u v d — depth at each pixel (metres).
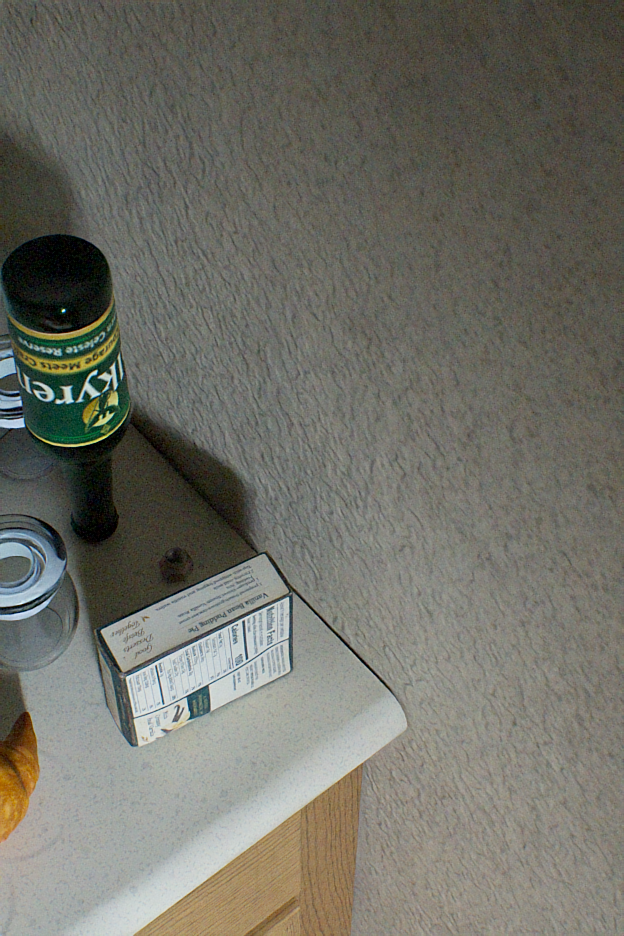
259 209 0.776
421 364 0.727
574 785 0.825
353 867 1.180
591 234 0.579
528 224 0.607
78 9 0.822
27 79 0.923
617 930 0.875
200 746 0.929
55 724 0.937
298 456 0.890
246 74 0.719
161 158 0.834
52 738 0.931
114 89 0.837
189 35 0.743
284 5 0.665
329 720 0.940
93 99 0.864
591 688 0.756
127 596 0.992
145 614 0.879
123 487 1.044
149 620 0.877
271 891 1.028
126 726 0.910
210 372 0.929
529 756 0.850
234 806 0.906
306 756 0.926
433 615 0.856
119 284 0.972
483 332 0.671
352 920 1.274
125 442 1.067
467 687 0.869
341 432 0.831
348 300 0.751
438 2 0.581
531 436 0.683
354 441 0.824
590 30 0.525
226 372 0.911
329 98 0.674
